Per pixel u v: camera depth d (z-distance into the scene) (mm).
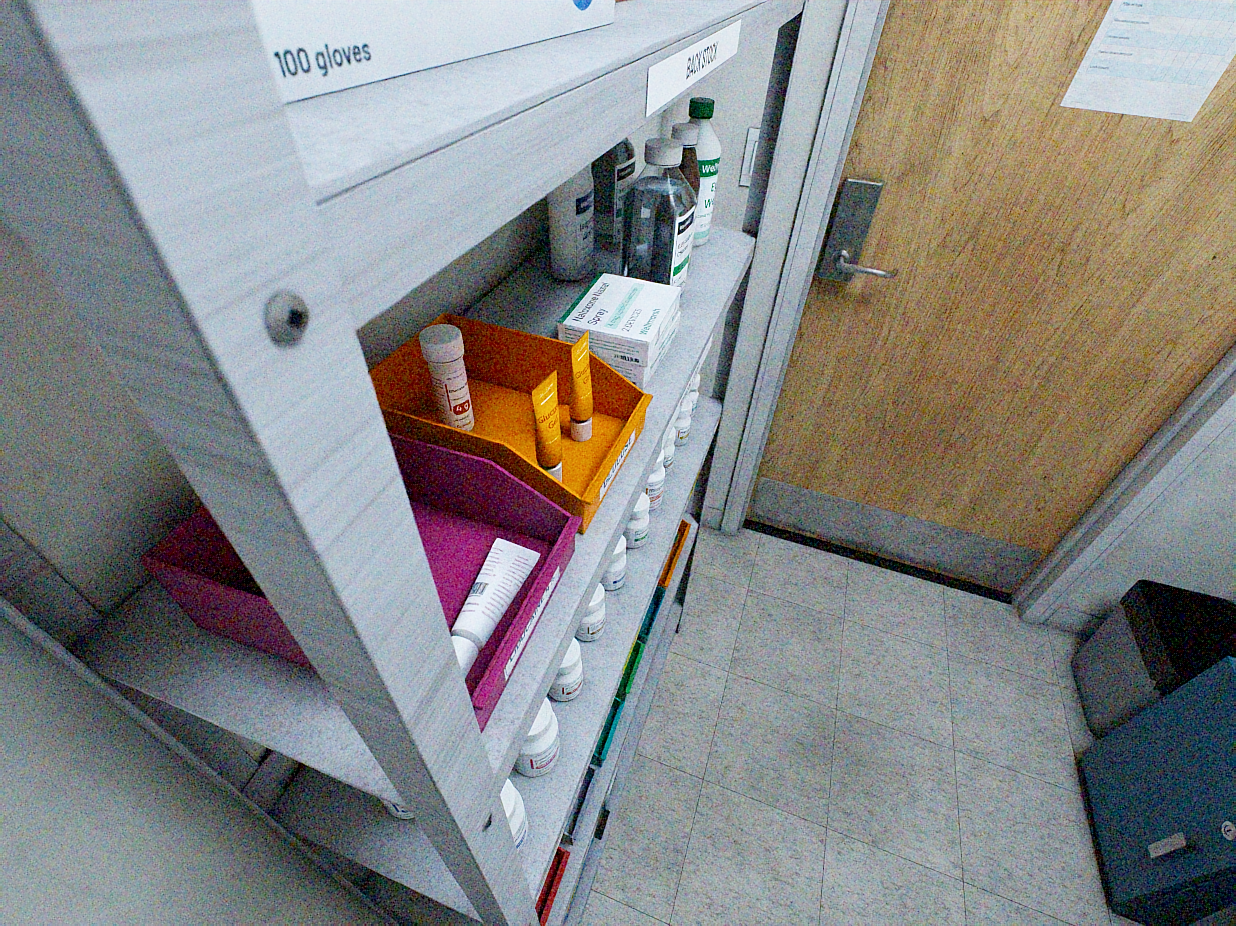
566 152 212
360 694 198
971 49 1089
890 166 1249
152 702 444
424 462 436
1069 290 1285
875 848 1356
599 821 1084
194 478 133
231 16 88
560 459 478
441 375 491
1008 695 1648
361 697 200
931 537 1852
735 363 1601
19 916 399
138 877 483
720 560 1954
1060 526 1672
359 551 152
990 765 1505
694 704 1587
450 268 672
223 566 395
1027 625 1821
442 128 146
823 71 1123
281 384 114
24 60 72
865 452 1733
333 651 178
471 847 315
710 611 1806
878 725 1568
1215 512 1417
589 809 944
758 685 1635
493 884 383
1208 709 1165
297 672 370
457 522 462
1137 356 1324
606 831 1244
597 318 599
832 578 1920
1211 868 1071
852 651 1727
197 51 85
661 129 1285
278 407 115
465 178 158
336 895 805
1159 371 1329
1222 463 1339
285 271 108
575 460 521
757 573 1921
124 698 389
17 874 390
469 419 534
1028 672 1703
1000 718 1598
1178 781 1188
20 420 325
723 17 373
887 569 1958
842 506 1894
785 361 1585
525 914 527
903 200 1282
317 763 332
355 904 866
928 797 1442
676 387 618
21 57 72
